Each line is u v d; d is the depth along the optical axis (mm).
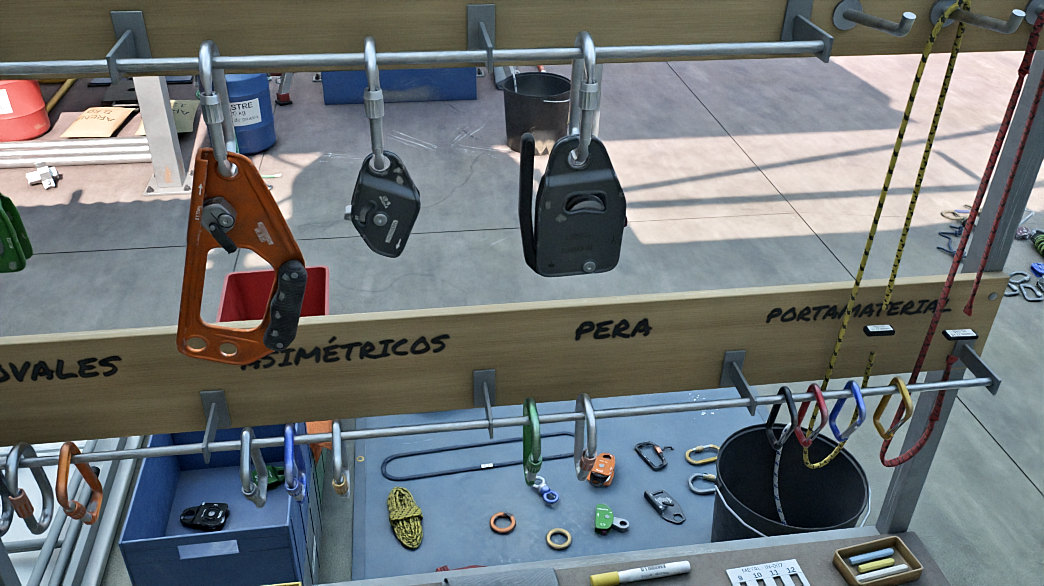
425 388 953
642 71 5135
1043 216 3672
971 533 2201
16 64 651
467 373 950
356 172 3902
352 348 910
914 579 1158
